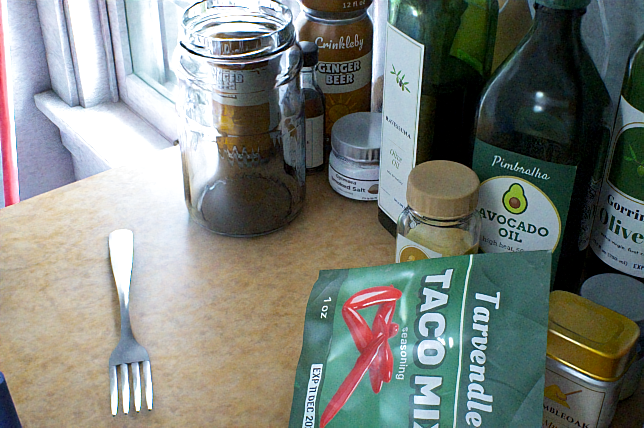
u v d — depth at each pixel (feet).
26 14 5.504
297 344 1.991
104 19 5.359
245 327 2.033
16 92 5.700
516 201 1.929
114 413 1.793
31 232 2.313
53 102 5.670
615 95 2.379
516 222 1.956
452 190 1.851
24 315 2.060
